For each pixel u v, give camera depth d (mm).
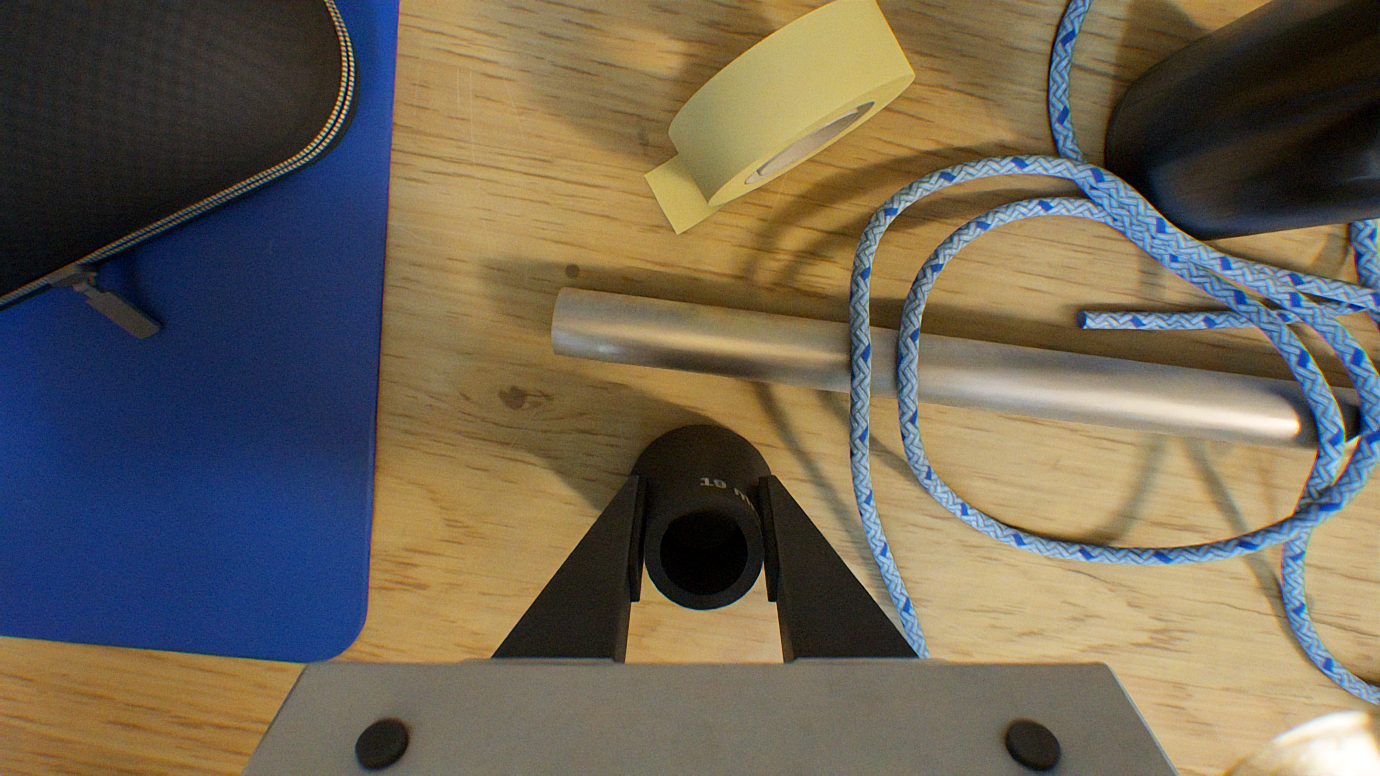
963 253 191
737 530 177
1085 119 188
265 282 190
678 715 88
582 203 190
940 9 185
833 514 198
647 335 174
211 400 193
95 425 194
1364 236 186
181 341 191
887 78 138
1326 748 204
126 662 202
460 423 195
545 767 82
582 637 128
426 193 189
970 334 193
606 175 189
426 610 201
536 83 187
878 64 137
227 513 196
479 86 187
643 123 188
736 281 192
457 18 185
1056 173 181
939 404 182
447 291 192
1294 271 182
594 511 198
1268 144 137
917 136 188
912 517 198
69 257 167
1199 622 201
